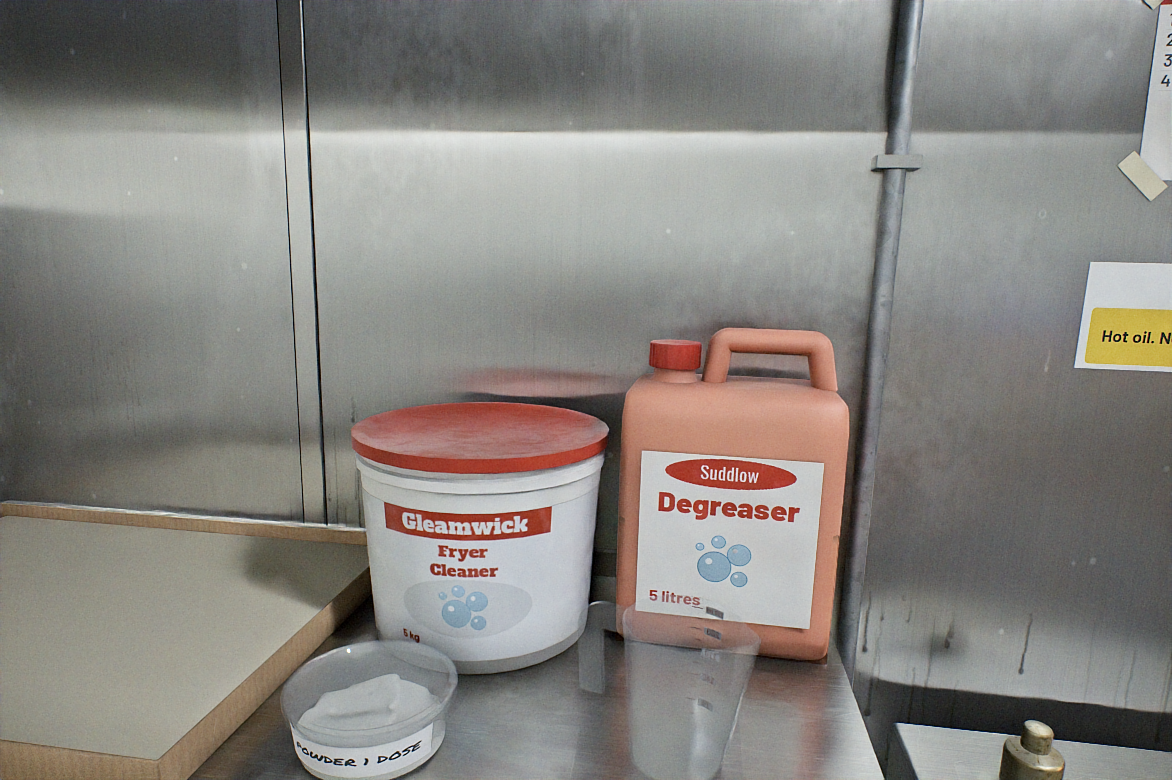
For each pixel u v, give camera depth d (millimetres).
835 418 591
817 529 604
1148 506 719
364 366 814
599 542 811
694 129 717
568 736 533
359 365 814
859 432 734
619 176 735
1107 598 742
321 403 828
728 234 730
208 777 482
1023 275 697
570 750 517
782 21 687
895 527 760
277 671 580
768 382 666
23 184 834
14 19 799
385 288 793
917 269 710
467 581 583
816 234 718
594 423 688
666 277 747
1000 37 663
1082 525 732
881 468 751
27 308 863
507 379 792
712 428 607
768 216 721
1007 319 707
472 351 792
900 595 773
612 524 805
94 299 848
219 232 809
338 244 792
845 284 723
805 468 597
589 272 758
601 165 736
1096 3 648
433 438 627
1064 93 664
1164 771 692
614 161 733
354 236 788
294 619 658
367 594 739
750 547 618
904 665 786
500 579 587
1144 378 699
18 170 831
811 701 583
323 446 838
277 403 838
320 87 763
